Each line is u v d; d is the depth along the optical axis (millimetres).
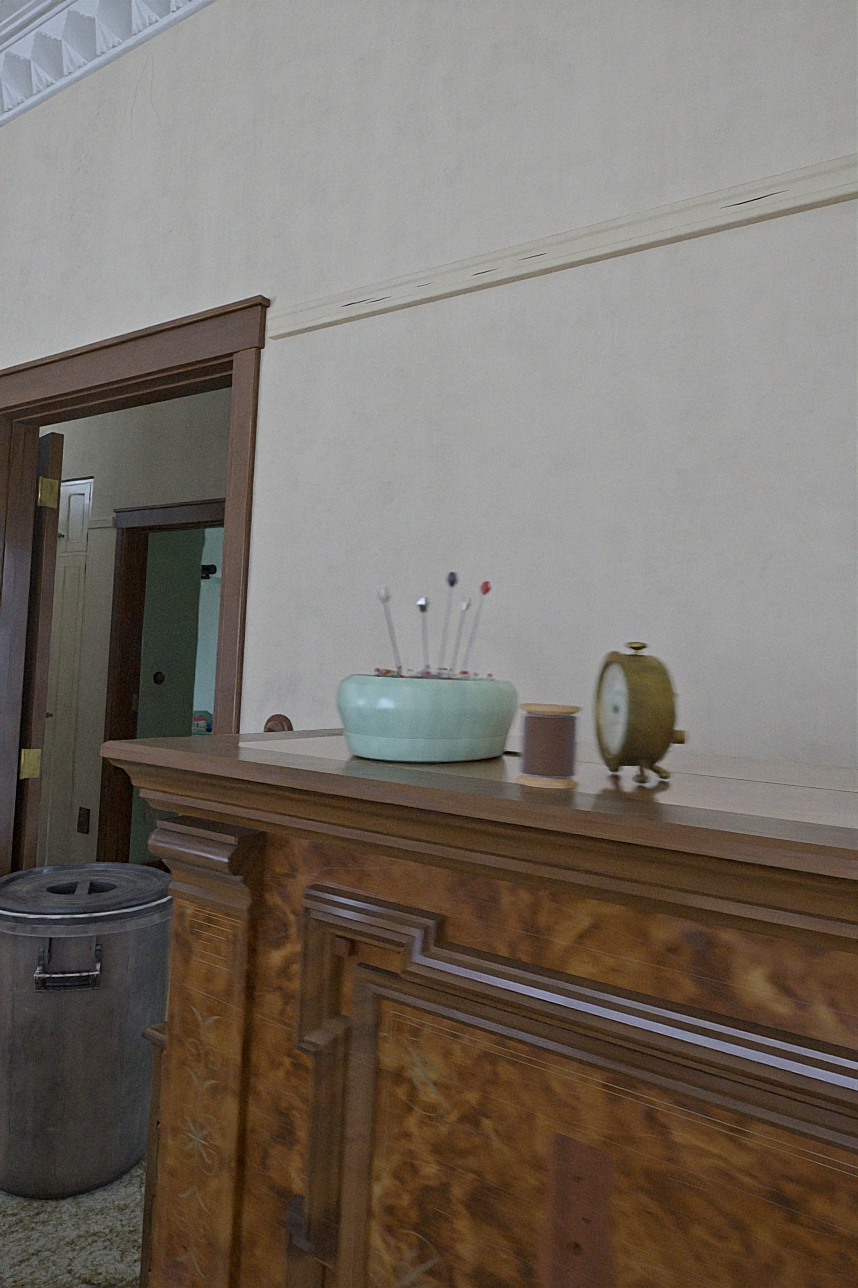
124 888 2356
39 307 2345
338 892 578
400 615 1588
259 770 565
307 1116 590
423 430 1583
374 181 1686
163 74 2092
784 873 384
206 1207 624
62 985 2087
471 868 501
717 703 1252
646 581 1324
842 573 1168
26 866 2546
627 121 1388
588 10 1440
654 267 1347
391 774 543
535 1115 494
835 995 410
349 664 1650
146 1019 2257
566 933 490
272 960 617
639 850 422
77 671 4810
